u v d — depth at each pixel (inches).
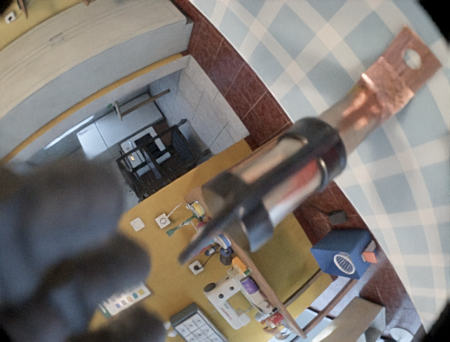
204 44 69.52
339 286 79.74
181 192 70.42
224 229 3.54
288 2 4.73
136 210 66.27
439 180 3.67
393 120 4.30
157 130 151.81
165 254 65.70
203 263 67.69
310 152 2.72
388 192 5.42
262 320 61.39
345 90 5.11
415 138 3.94
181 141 124.10
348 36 4.08
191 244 2.49
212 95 85.58
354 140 3.61
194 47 75.39
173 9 61.89
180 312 61.62
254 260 71.39
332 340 57.46
